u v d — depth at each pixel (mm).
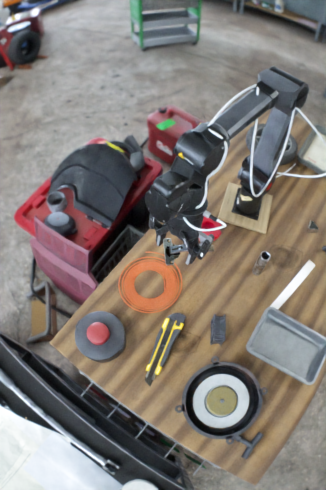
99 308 772
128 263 831
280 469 1226
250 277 810
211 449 607
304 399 653
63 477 585
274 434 616
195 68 2829
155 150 2143
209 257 838
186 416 611
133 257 839
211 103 2510
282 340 724
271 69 538
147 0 2447
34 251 1489
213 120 465
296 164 1010
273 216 902
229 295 787
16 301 1671
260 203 905
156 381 688
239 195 863
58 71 2876
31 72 2921
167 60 2917
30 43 2987
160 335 722
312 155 1028
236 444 610
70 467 598
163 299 781
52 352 1540
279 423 629
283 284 799
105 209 1447
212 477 1231
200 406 636
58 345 725
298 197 939
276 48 3239
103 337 662
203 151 456
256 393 644
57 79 2784
